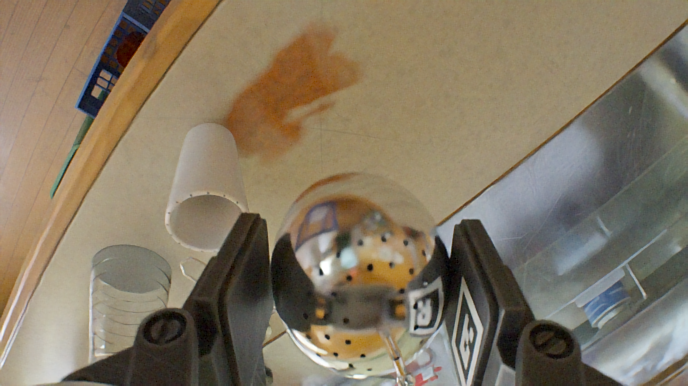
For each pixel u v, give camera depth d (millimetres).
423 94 272
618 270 564
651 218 539
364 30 229
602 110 322
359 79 252
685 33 275
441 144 310
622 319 569
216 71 225
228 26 208
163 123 239
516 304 72
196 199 247
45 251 287
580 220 464
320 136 277
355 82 253
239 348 84
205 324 77
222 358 78
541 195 392
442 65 258
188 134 243
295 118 262
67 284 323
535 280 556
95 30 988
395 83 260
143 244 310
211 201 252
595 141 351
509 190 371
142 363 61
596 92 308
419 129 294
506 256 473
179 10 194
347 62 242
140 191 272
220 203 251
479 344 77
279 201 313
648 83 311
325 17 218
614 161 386
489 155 332
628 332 437
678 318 395
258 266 102
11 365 410
